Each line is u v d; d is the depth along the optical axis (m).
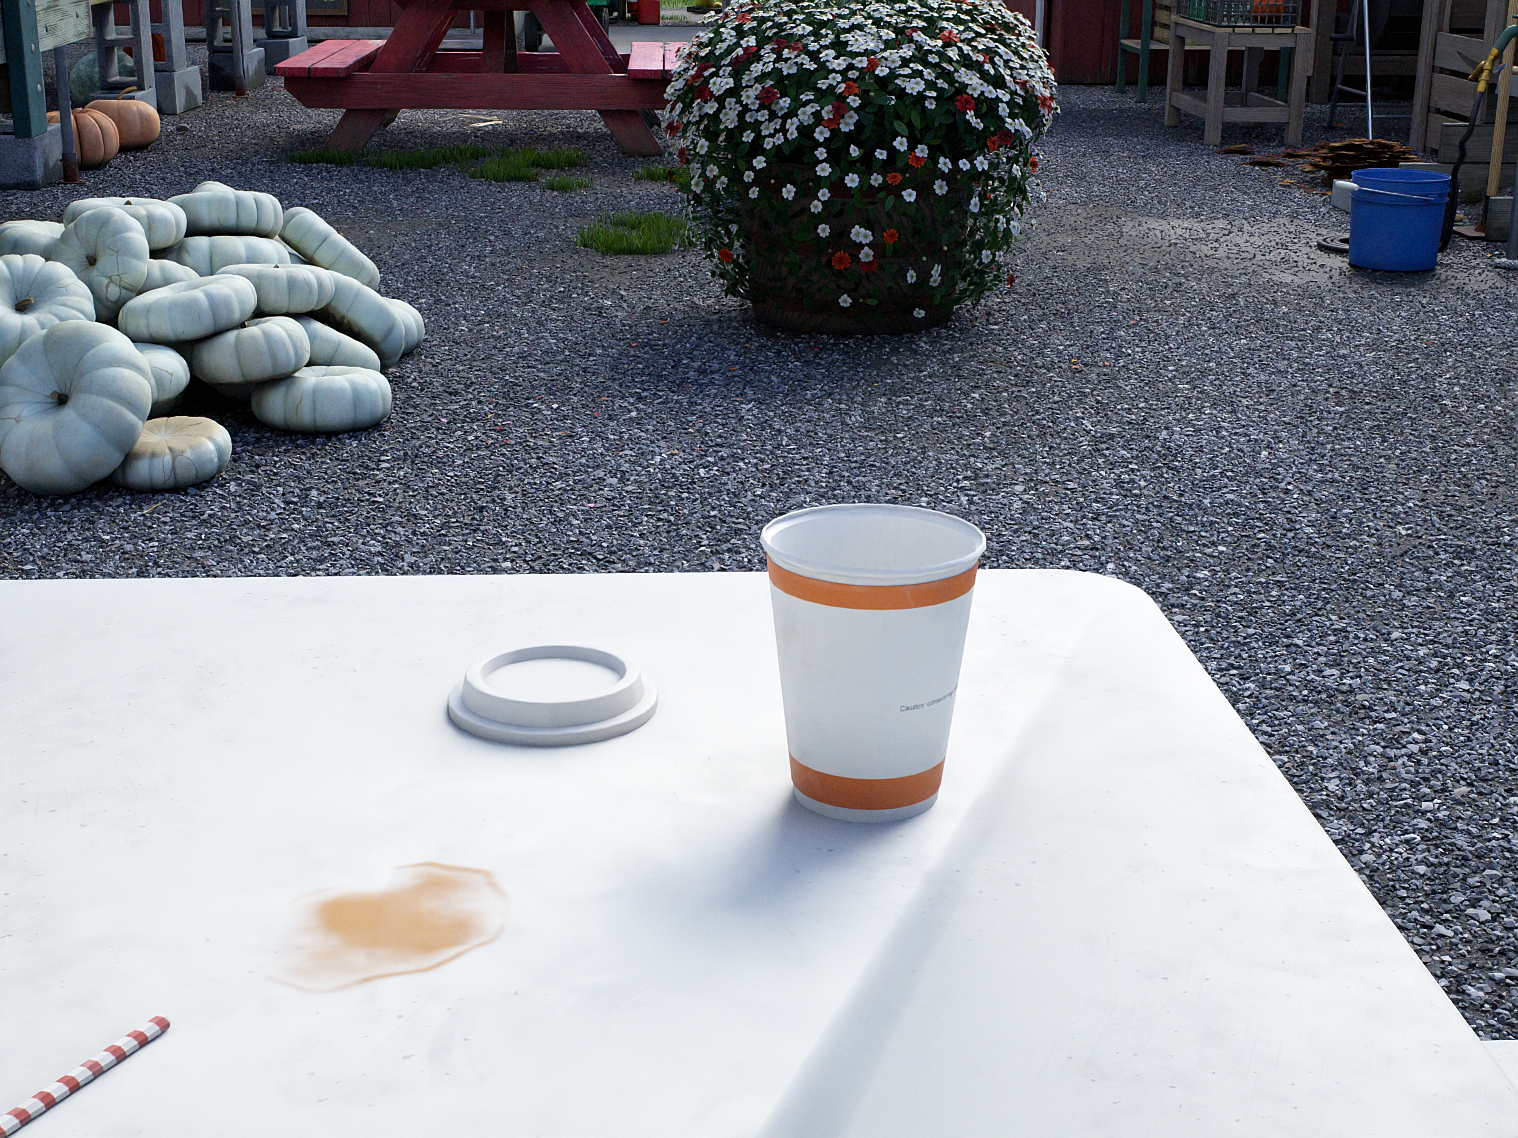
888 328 5.333
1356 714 2.939
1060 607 1.084
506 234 6.782
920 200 5.220
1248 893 0.779
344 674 0.983
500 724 0.911
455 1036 0.678
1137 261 6.431
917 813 0.841
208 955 0.727
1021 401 4.686
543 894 0.773
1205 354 5.167
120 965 0.720
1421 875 2.463
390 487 3.979
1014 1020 0.691
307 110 10.275
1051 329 5.418
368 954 0.729
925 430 4.408
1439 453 4.286
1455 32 9.358
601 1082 0.653
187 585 1.104
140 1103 0.639
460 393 4.705
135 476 3.881
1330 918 0.761
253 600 1.082
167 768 0.878
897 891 0.778
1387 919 0.763
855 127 5.025
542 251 6.477
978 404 4.649
